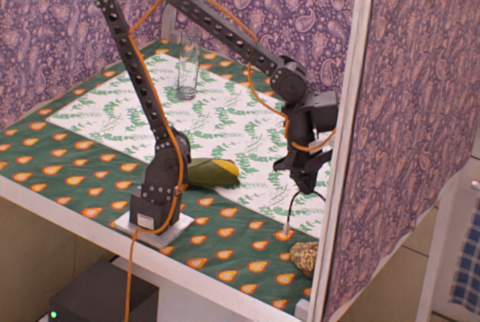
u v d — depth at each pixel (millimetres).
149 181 2495
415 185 2631
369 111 2204
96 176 2730
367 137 2238
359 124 2163
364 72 2101
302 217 2690
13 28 2777
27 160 2751
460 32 2598
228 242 2567
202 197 2711
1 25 2732
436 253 3165
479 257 3247
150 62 3280
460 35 2604
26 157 2762
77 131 2897
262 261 2521
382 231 2506
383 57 2179
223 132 2987
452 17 2490
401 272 3481
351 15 3115
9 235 3202
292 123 2442
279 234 2619
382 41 2150
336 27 3161
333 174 2205
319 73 3234
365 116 2189
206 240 2563
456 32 2577
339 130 2166
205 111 3072
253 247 2562
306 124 2444
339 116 2157
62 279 3540
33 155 2774
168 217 2480
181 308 3394
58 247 3464
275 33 3272
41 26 2903
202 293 2486
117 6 2368
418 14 2285
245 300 2417
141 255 2542
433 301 3257
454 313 3436
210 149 2904
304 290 2449
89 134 2892
